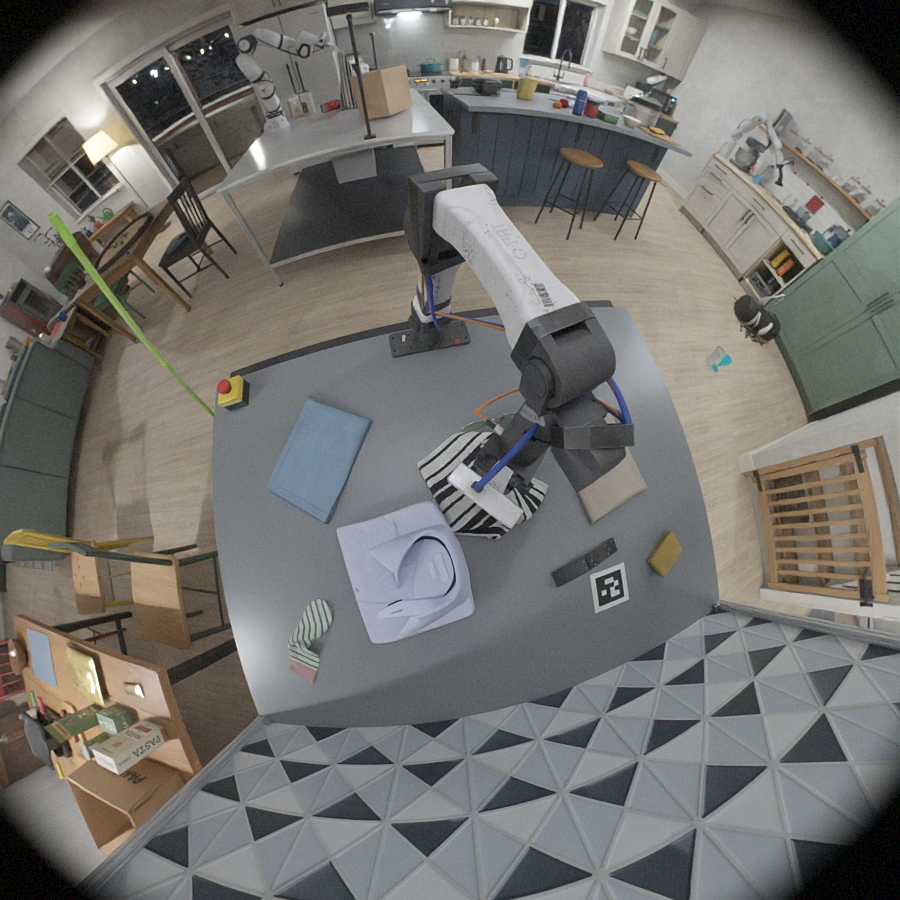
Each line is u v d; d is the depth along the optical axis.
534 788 0.225
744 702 0.192
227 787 0.203
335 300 1.609
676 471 0.588
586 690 0.432
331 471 0.597
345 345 0.684
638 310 1.592
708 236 1.928
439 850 0.142
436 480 0.580
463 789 0.250
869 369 0.700
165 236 2.179
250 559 0.547
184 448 1.370
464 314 0.707
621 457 0.229
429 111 1.027
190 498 1.289
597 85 1.645
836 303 0.841
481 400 0.639
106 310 1.609
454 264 0.350
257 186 2.267
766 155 0.934
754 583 1.080
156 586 0.740
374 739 0.400
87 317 1.400
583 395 0.253
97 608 0.677
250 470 0.603
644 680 0.383
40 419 0.929
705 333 1.566
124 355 1.623
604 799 0.166
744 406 1.406
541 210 1.697
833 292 0.835
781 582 0.911
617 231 1.739
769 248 1.268
